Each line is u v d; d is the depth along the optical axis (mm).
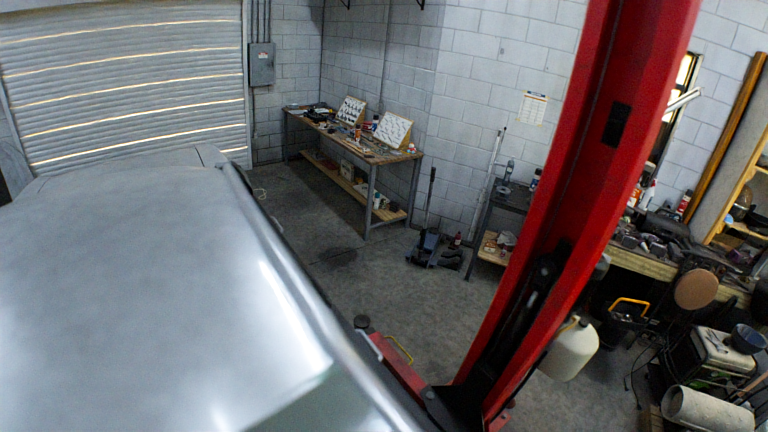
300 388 538
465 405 1607
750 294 1638
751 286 1709
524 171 2785
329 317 683
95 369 449
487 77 2563
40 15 2175
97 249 705
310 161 4985
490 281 2954
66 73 2599
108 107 3051
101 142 3166
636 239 1991
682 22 546
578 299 1271
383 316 2500
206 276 711
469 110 2768
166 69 3266
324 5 3988
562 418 1769
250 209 987
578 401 1871
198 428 425
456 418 1665
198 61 3447
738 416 1162
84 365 448
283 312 683
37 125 2618
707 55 1650
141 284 641
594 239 905
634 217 2369
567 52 2175
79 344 478
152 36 2991
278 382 536
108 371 454
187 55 3329
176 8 2989
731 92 1658
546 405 1860
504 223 3098
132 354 496
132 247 739
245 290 705
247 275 749
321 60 4409
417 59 2911
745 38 1453
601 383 1987
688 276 1793
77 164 3080
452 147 3000
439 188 3253
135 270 673
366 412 1057
